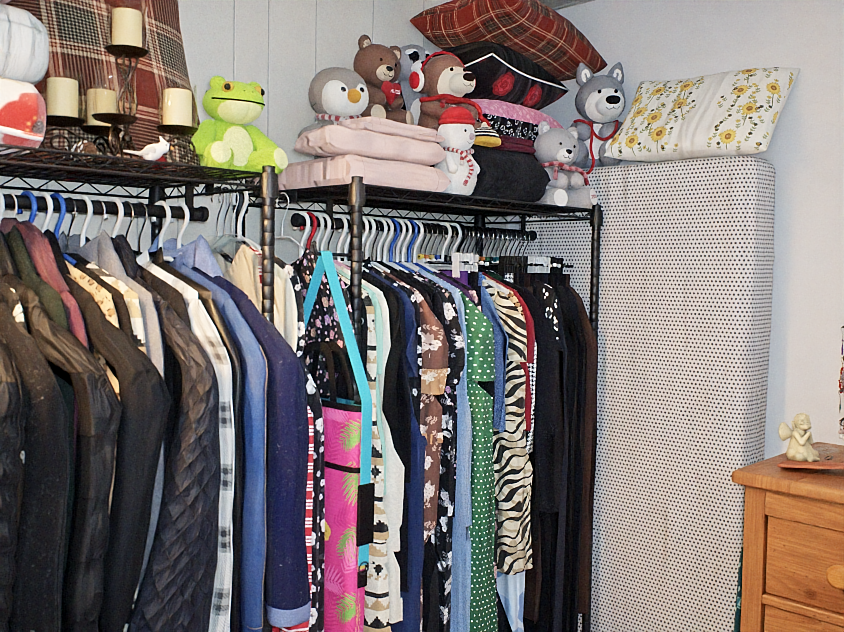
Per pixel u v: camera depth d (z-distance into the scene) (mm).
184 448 1410
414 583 1903
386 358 1837
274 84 2200
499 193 2138
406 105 2325
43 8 1630
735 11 2320
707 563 2221
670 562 2295
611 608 2428
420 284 1982
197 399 1421
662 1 2473
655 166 2298
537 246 2580
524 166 2204
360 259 1769
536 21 2342
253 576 1536
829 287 2165
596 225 2384
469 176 2009
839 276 2147
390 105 2215
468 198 2070
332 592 1682
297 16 2241
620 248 2374
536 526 2209
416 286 1966
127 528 1353
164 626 1394
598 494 2449
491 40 2391
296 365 1542
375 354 1805
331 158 1844
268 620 1590
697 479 2234
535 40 2391
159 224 1918
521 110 2411
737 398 2153
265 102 2183
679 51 2439
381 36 2451
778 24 2239
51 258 1425
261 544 1535
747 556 1842
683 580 2270
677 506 2278
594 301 2400
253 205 2104
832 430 2168
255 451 1524
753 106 2133
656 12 2487
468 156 1998
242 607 1563
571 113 2705
